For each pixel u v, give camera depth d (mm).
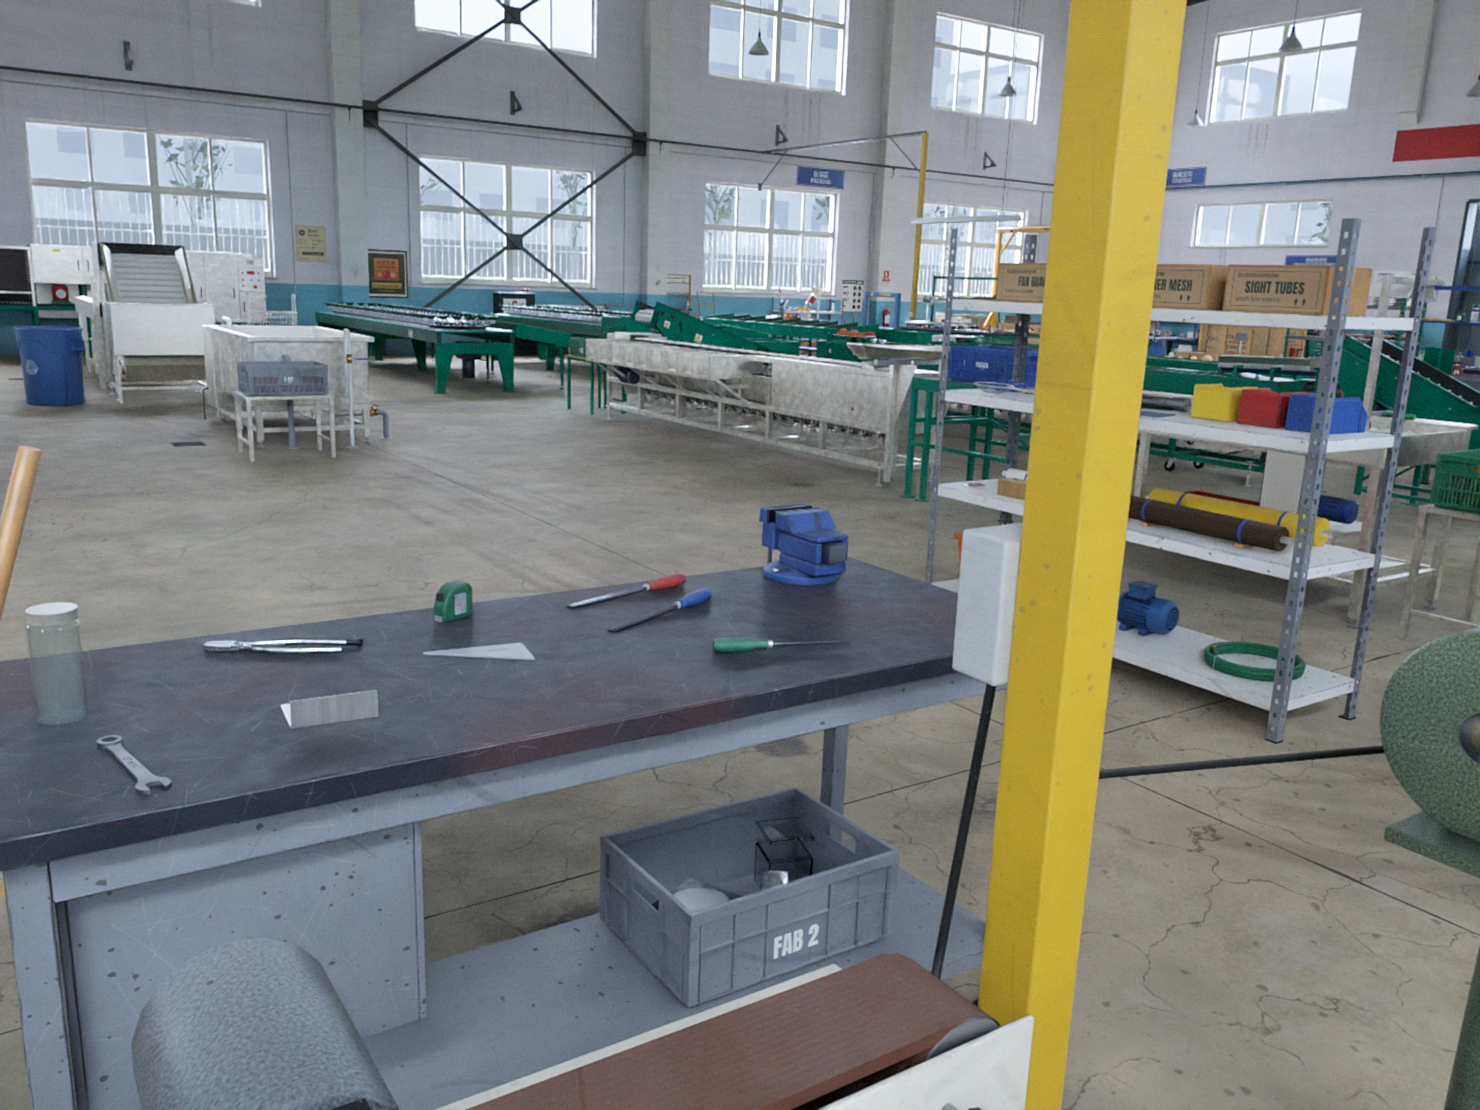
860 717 2063
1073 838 1325
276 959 888
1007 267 4952
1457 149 23326
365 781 1527
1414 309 3991
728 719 1844
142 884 1490
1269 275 3971
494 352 14972
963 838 1381
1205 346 24835
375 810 1590
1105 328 1175
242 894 1565
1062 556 1240
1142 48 1120
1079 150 1170
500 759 1631
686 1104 777
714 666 1979
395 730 1653
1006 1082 905
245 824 1496
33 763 1502
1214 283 4181
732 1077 806
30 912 1372
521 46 21337
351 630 2103
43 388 11970
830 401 9468
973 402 5081
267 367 9015
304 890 1612
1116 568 1266
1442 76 23427
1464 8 22975
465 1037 2062
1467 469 5104
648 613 2279
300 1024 811
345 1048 806
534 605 2306
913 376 8847
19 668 1847
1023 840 1328
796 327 18766
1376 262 24862
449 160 21049
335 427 10119
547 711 1746
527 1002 2167
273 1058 771
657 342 11999
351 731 1644
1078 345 1195
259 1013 816
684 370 10565
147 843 1433
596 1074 804
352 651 1988
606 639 2105
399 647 2018
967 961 2372
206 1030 810
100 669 1856
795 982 939
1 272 17310
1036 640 1282
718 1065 817
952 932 2456
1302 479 5609
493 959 2299
